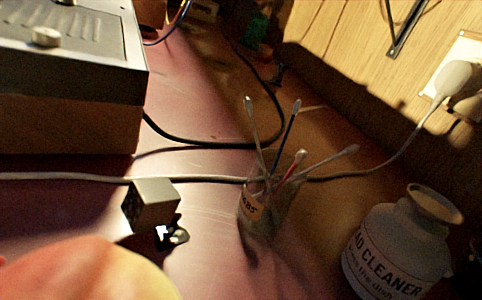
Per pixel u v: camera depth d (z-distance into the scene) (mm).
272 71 692
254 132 224
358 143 485
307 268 229
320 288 218
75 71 207
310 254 242
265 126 422
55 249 111
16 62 192
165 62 507
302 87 661
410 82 469
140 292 109
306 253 242
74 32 245
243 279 203
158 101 379
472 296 255
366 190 362
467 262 265
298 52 743
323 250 251
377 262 207
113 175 245
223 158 318
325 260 243
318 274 228
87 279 104
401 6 494
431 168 432
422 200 209
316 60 678
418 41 463
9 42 193
